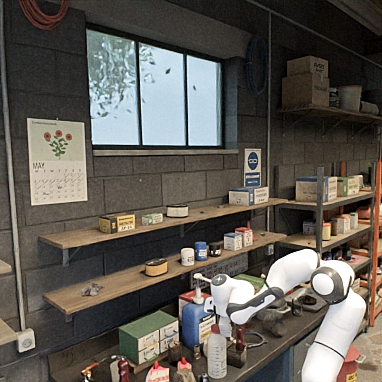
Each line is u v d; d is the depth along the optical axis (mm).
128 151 1922
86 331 1834
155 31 2024
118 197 1914
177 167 2208
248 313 1354
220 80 2635
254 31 2679
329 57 3596
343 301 1163
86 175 1773
